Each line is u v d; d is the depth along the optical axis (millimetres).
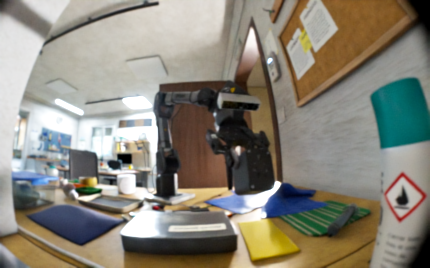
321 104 488
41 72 1820
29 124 2438
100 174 1998
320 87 458
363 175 289
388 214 54
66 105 3423
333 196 352
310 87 529
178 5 1317
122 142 4351
